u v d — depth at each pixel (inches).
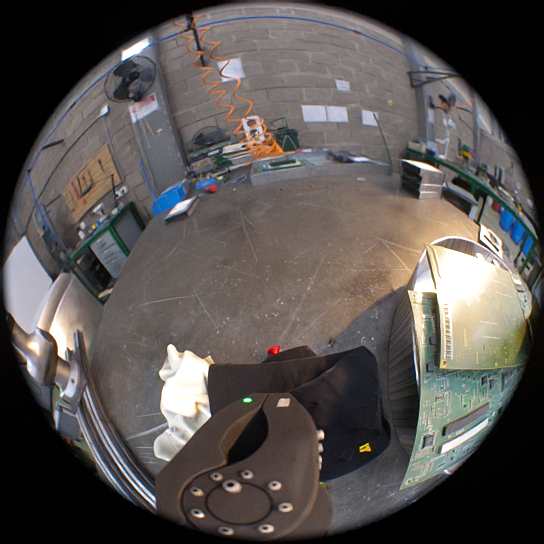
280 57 30.88
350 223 13.95
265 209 18.31
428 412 2.08
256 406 3.50
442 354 2.84
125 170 49.19
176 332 9.45
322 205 16.93
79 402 3.86
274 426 2.54
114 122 30.07
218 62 28.46
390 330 7.17
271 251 13.10
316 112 53.94
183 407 4.52
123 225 54.34
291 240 13.60
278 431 2.36
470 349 2.33
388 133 62.24
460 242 6.77
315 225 14.52
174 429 4.14
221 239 15.70
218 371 6.02
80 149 27.06
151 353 8.48
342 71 36.15
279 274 11.34
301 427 2.40
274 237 14.28
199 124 48.78
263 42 22.91
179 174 55.06
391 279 9.25
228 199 23.11
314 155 36.10
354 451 3.28
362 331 7.60
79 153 28.16
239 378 5.91
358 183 20.53
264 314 9.48
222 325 9.40
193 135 51.43
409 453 2.18
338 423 3.91
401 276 9.19
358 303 8.74
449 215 12.75
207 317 9.94
